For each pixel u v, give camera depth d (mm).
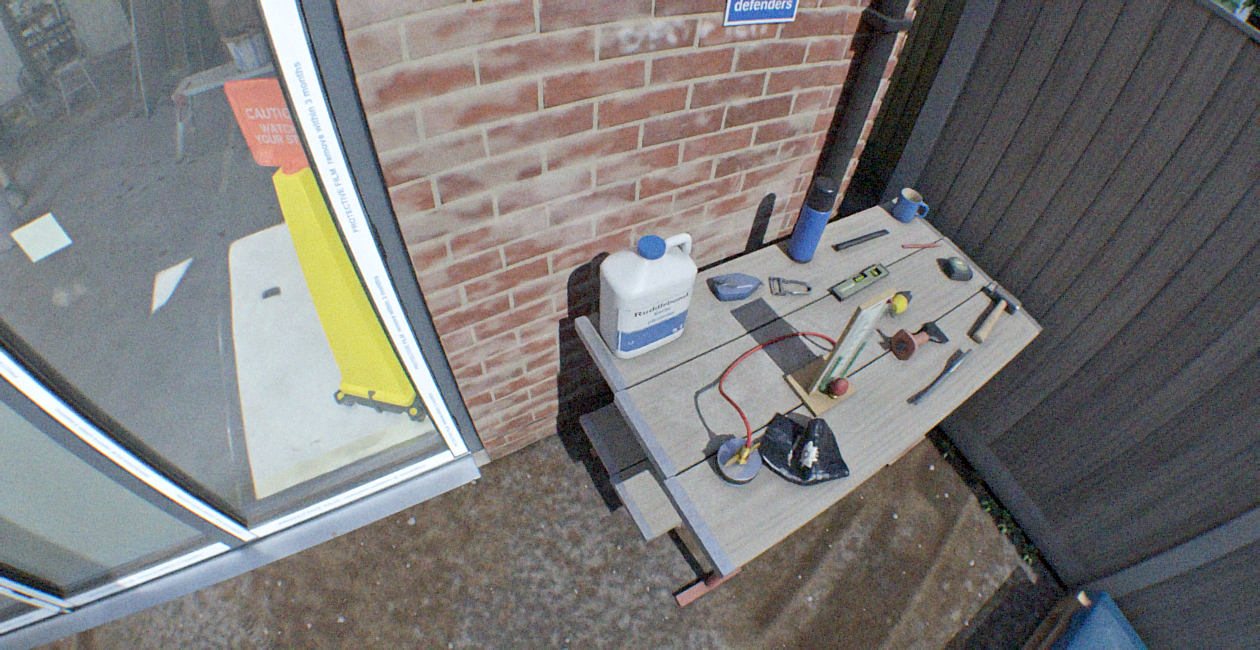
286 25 611
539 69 848
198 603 1298
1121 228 1116
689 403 1146
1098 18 954
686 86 1041
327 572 1463
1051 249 1338
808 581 1596
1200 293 944
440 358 1346
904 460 1905
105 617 1162
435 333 1268
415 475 1725
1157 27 829
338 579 1455
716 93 1096
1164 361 1084
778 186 1476
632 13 851
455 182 927
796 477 1020
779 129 1293
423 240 982
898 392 1201
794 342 1276
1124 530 1291
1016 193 1390
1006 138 1350
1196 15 726
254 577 1401
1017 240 1439
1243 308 838
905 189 1607
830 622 1507
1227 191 810
